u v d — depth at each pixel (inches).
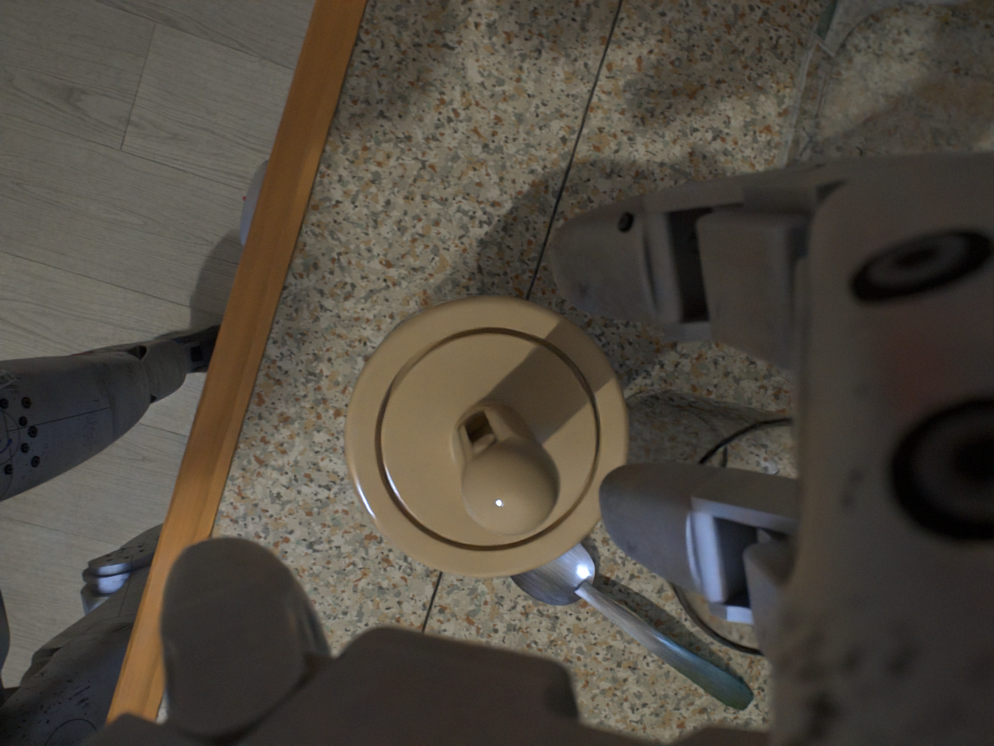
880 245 2.01
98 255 43.88
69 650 22.91
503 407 7.87
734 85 11.43
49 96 42.70
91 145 43.24
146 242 44.14
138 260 44.19
